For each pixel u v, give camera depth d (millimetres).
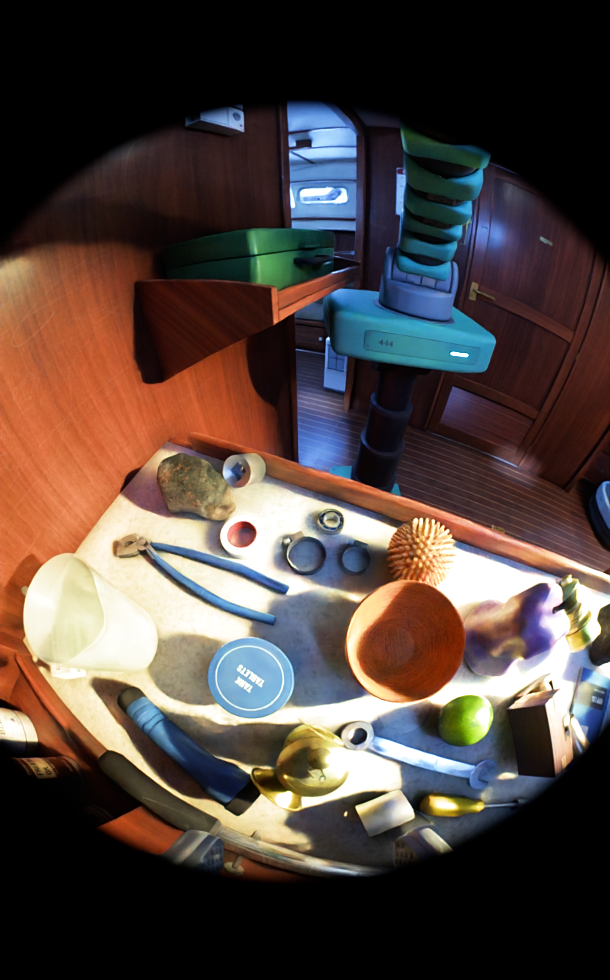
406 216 251
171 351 344
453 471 1570
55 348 208
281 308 265
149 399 391
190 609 286
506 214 541
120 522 359
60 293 177
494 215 585
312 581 307
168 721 188
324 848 105
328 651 257
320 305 2467
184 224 270
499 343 1108
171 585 303
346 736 193
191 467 343
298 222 1687
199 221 289
